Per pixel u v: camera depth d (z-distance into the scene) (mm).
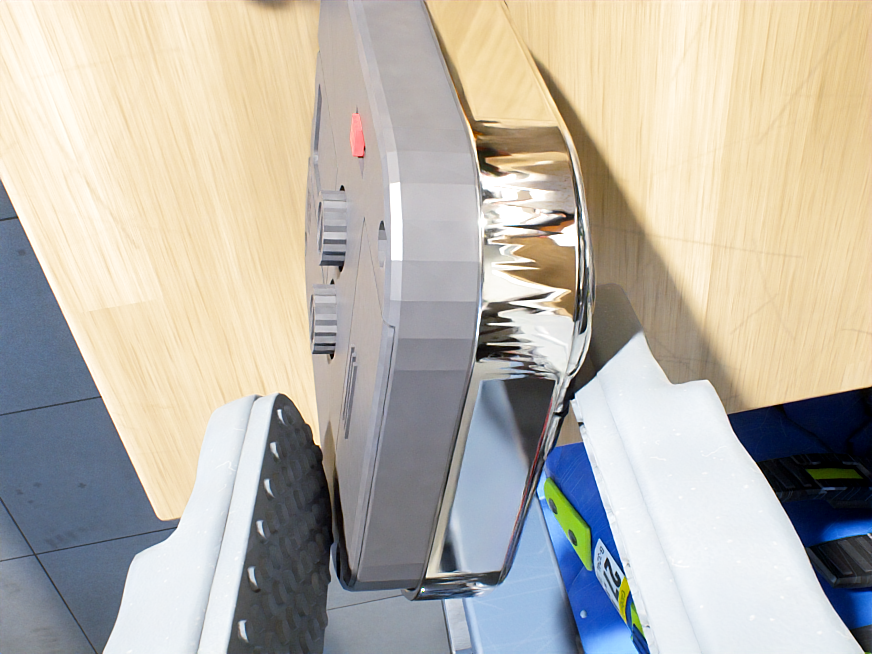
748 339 266
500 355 113
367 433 122
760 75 213
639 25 201
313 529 142
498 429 121
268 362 243
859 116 225
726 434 105
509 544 136
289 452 141
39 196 204
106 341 231
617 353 125
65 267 216
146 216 211
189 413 250
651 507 98
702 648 82
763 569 87
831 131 226
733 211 236
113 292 222
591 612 617
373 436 121
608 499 105
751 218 239
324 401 171
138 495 1484
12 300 1221
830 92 219
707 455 102
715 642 82
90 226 210
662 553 93
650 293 249
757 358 272
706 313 257
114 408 245
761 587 85
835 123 225
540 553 305
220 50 190
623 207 230
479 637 287
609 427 113
